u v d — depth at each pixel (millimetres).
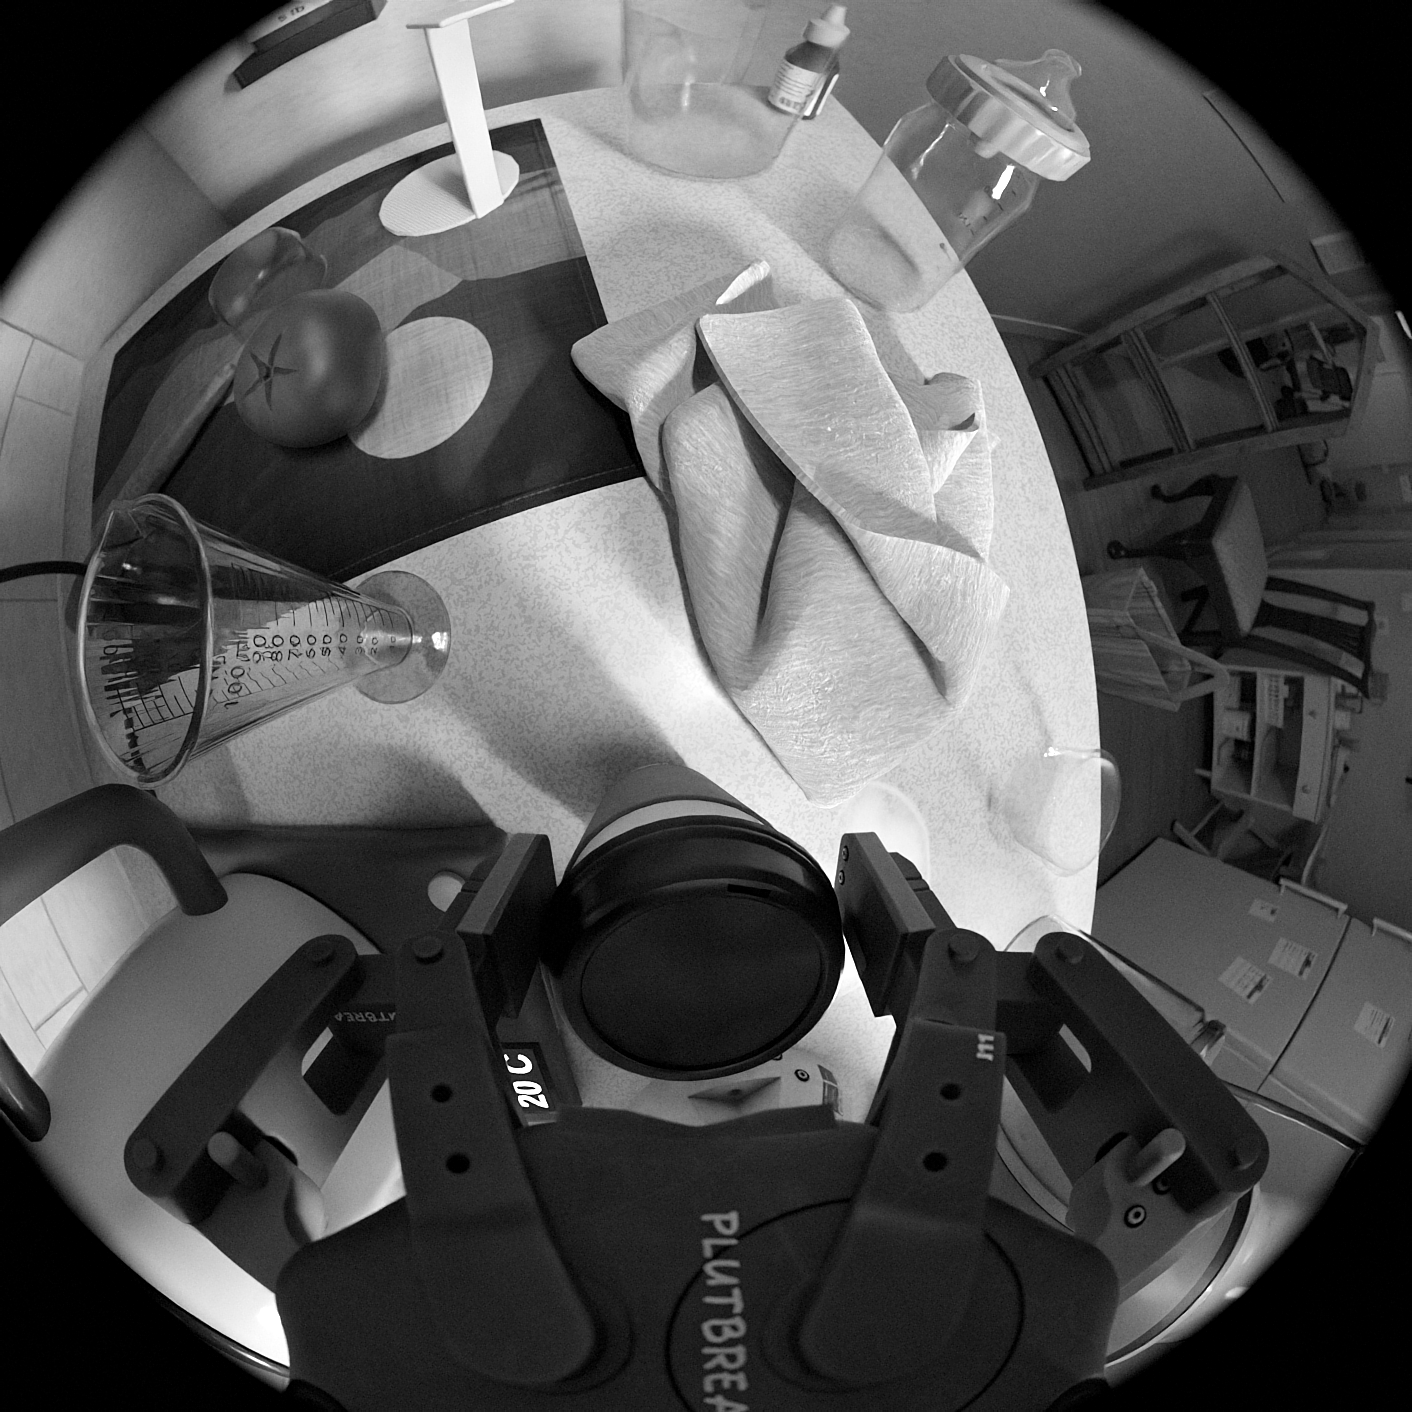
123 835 75
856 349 143
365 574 163
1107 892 1322
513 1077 172
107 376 103
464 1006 54
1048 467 199
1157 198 292
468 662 173
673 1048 88
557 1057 179
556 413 165
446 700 173
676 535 179
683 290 166
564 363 163
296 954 55
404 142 122
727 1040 89
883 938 77
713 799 115
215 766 158
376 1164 89
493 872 87
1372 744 568
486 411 161
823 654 158
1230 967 696
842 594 154
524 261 152
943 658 164
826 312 143
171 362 120
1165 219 346
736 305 152
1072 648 212
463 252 147
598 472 170
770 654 154
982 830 214
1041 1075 51
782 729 167
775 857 89
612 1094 205
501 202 142
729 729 190
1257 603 854
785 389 146
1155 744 1392
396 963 59
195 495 140
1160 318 678
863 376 143
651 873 81
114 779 144
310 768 167
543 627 176
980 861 217
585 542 174
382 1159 93
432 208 135
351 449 153
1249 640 872
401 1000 52
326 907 150
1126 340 764
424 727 173
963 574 152
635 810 113
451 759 176
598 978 83
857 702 167
